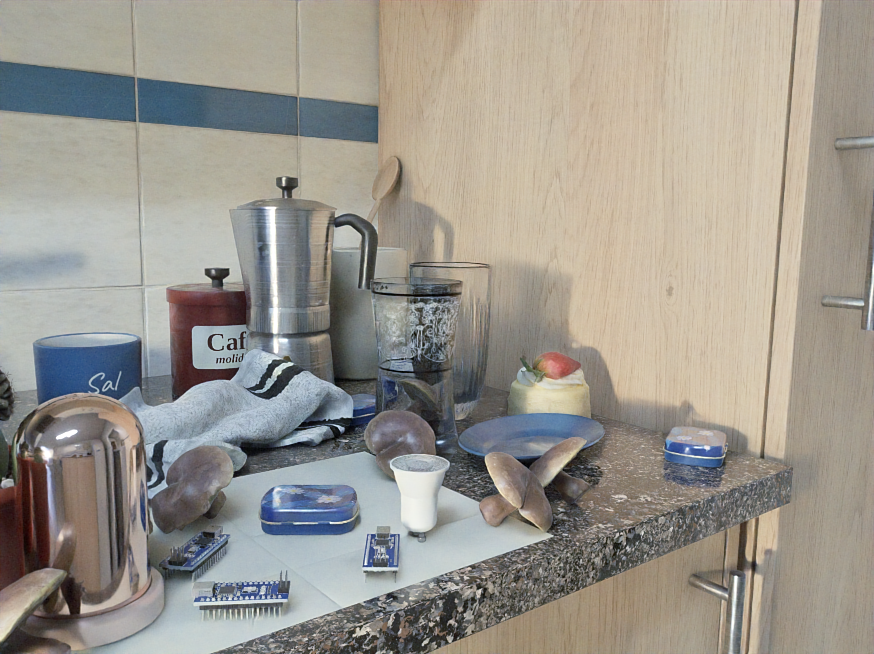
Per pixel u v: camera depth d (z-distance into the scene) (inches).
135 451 13.83
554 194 32.19
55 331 33.47
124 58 33.84
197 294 30.86
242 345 31.77
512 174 34.05
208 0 35.78
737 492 22.18
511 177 34.11
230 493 20.98
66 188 33.04
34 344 27.69
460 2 35.89
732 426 26.55
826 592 28.46
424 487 17.50
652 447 25.92
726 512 21.94
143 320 35.76
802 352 25.16
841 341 26.77
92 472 13.17
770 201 24.90
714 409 27.05
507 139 34.13
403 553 17.40
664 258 28.20
